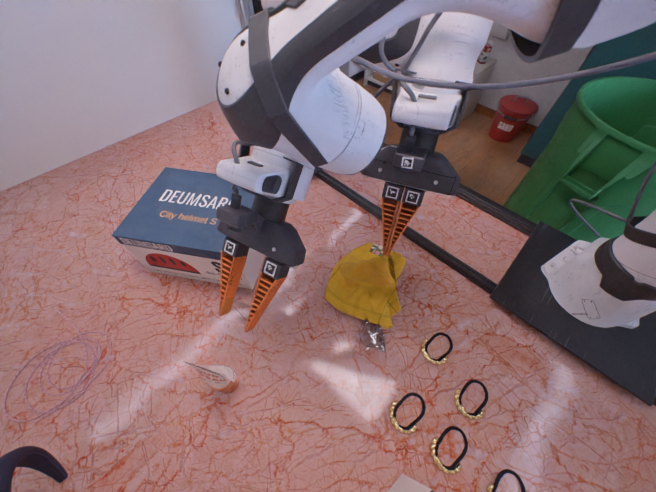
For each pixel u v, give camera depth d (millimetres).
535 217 1377
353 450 449
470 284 625
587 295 524
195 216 544
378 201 773
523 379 513
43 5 648
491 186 1923
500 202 1835
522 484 423
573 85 1573
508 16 159
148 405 483
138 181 810
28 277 625
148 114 937
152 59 858
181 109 1005
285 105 207
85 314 576
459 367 524
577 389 504
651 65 1339
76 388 497
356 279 581
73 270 636
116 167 845
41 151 794
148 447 449
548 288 592
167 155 881
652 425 473
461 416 478
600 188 1097
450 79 309
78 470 431
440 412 481
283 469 434
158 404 484
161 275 631
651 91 1216
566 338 531
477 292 614
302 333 558
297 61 187
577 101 1106
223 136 942
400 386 504
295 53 185
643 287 448
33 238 688
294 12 187
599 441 459
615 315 516
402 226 442
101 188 792
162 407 481
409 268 648
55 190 785
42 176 818
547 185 1261
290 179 337
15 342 542
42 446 448
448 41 294
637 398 496
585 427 470
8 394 490
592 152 1056
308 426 467
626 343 527
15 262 647
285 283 622
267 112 211
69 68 738
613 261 472
